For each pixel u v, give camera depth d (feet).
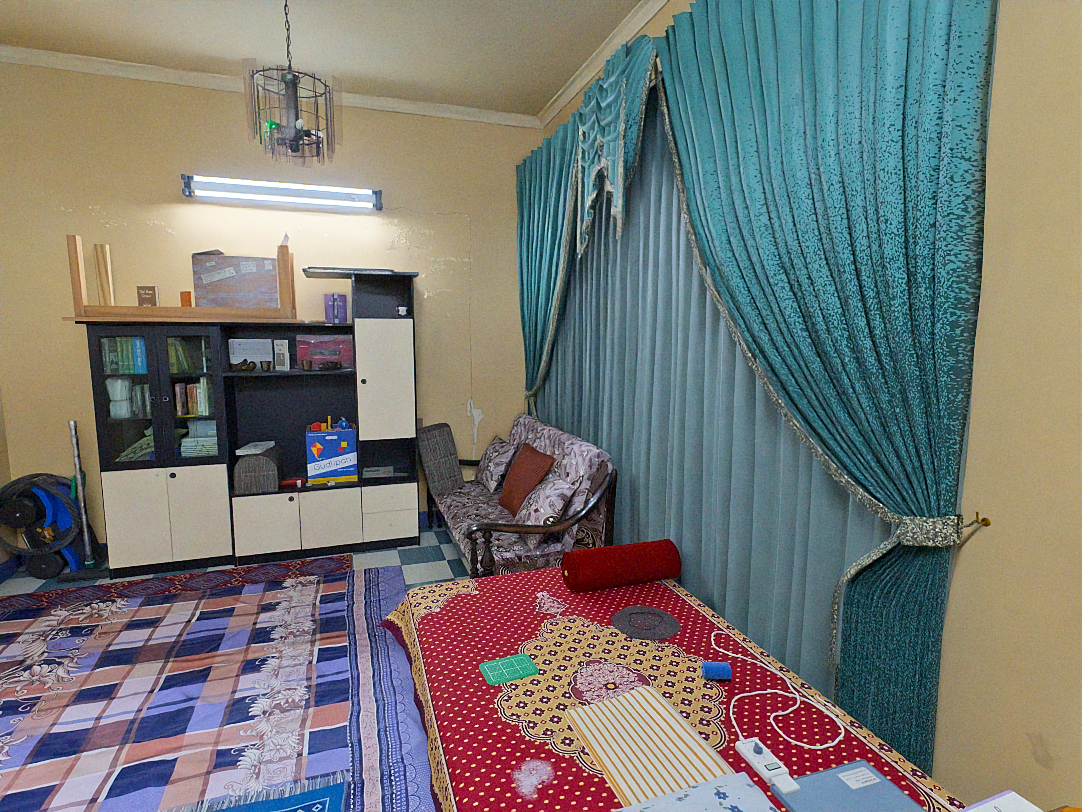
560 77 12.618
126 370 11.908
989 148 4.879
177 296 13.027
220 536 12.573
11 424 12.368
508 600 8.127
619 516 11.233
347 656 9.191
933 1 4.498
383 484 13.386
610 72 9.027
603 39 10.988
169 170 12.711
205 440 12.449
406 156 14.198
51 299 12.328
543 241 13.376
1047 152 4.496
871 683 5.705
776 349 6.455
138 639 9.754
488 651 6.842
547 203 13.115
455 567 12.626
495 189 14.971
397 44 11.200
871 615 5.617
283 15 10.222
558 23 10.420
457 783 4.920
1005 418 4.831
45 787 6.670
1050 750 4.646
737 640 7.093
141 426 13.044
